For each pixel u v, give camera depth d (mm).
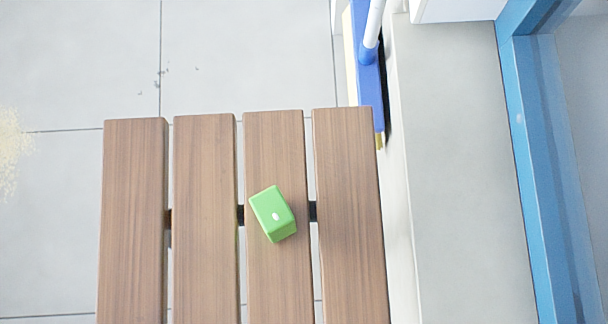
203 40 1309
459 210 752
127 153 776
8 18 1327
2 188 1225
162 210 757
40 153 1244
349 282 731
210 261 739
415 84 797
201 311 723
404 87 796
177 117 789
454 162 768
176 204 758
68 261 1185
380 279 732
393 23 821
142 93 1278
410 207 753
